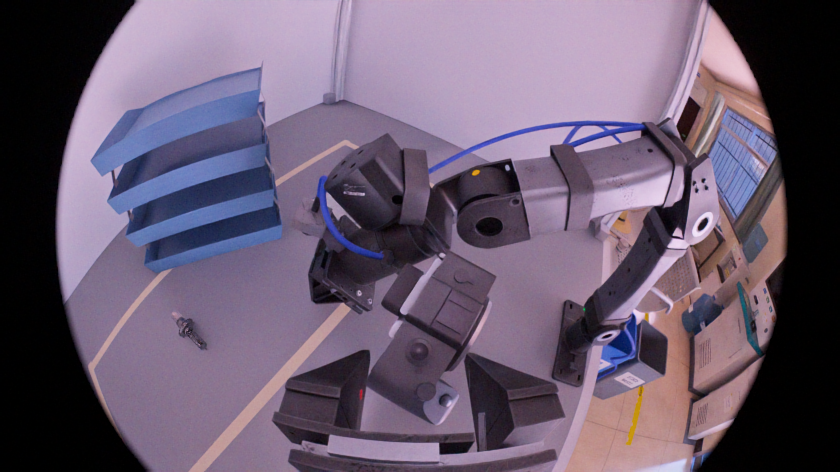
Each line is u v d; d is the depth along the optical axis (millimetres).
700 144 2527
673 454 704
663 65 381
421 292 186
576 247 670
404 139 857
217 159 323
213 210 377
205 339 336
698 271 2152
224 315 378
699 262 2064
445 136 893
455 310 179
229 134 429
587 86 561
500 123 767
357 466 66
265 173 502
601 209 199
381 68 845
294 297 440
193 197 418
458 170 792
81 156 173
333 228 223
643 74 440
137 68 243
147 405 189
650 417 1025
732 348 791
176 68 368
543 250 636
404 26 707
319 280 299
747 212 1170
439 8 620
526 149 772
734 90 1325
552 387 100
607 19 406
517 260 598
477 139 839
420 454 73
